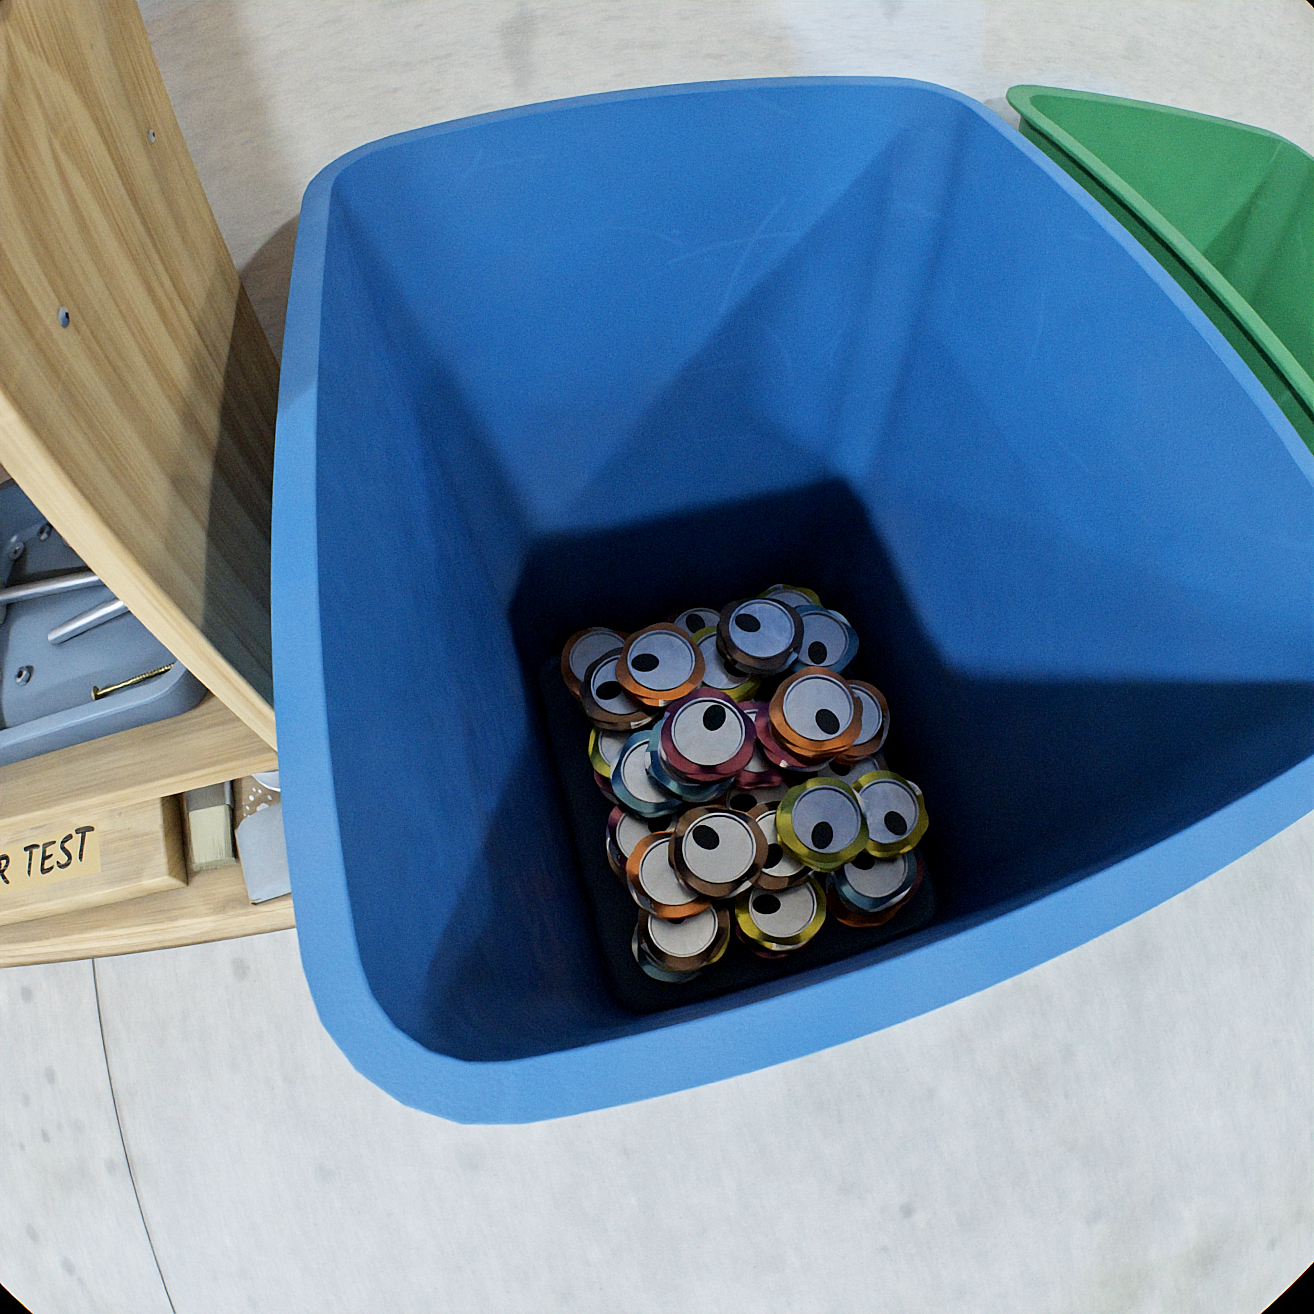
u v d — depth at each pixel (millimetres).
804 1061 648
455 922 276
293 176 409
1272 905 668
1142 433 347
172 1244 534
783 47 416
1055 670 473
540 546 695
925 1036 650
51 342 198
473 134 379
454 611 460
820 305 545
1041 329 405
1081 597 432
